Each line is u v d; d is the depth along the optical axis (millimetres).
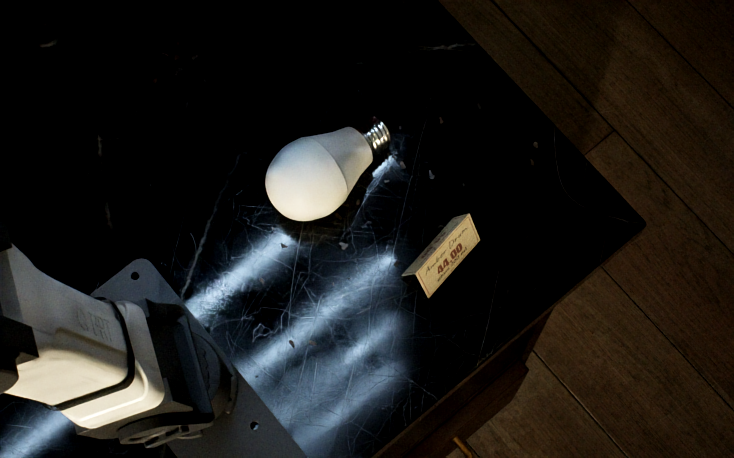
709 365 1771
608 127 1870
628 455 1741
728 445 1740
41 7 1013
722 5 1918
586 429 1752
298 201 909
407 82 986
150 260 953
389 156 970
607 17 1918
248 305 941
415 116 978
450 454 1748
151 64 996
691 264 1810
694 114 1872
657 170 1850
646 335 1785
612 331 1788
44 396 698
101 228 961
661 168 1851
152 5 1010
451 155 968
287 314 939
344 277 945
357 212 958
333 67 991
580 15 1920
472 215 955
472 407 1515
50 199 969
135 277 950
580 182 960
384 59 992
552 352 1782
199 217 961
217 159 973
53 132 983
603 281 1808
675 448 1741
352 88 986
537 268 942
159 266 952
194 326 927
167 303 844
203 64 995
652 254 1816
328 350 930
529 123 974
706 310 1792
